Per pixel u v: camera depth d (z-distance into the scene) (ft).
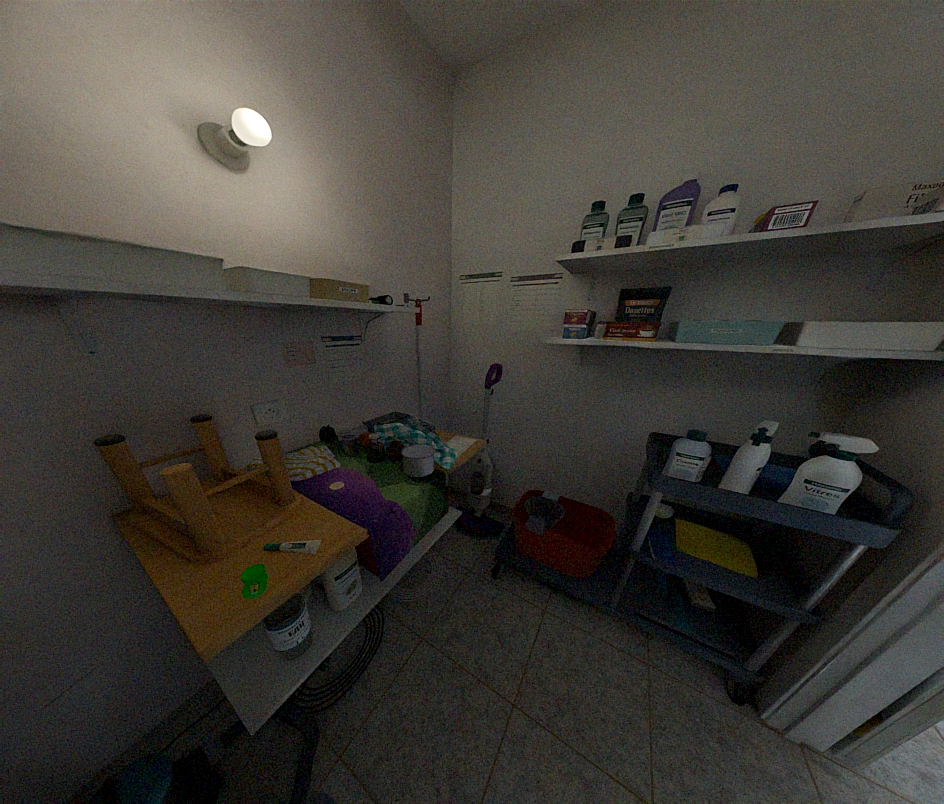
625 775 2.238
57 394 1.539
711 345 2.335
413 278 3.616
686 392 3.213
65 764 1.931
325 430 2.876
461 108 3.440
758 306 2.689
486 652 3.066
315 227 2.459
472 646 3.121
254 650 2.090
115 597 1.940
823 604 2.325
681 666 2.963
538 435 4.397
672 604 3.260
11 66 1.232
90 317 1.570
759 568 2.684
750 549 2.818
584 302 3.447
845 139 2.153
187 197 1.771
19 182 1.309
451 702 2.657
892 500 1.832
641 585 3.495
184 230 1.795
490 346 4.315
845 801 2.129
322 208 2.470
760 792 2.165
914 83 1.943
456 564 4.189
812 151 2.247
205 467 2.201
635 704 2.660
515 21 2.757
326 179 2.440
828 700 2.183
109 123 1.472
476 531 4.743
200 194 1.816
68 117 1.372
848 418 2.603
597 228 2.884
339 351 2.956
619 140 2.806
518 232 3.572
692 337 2.438
